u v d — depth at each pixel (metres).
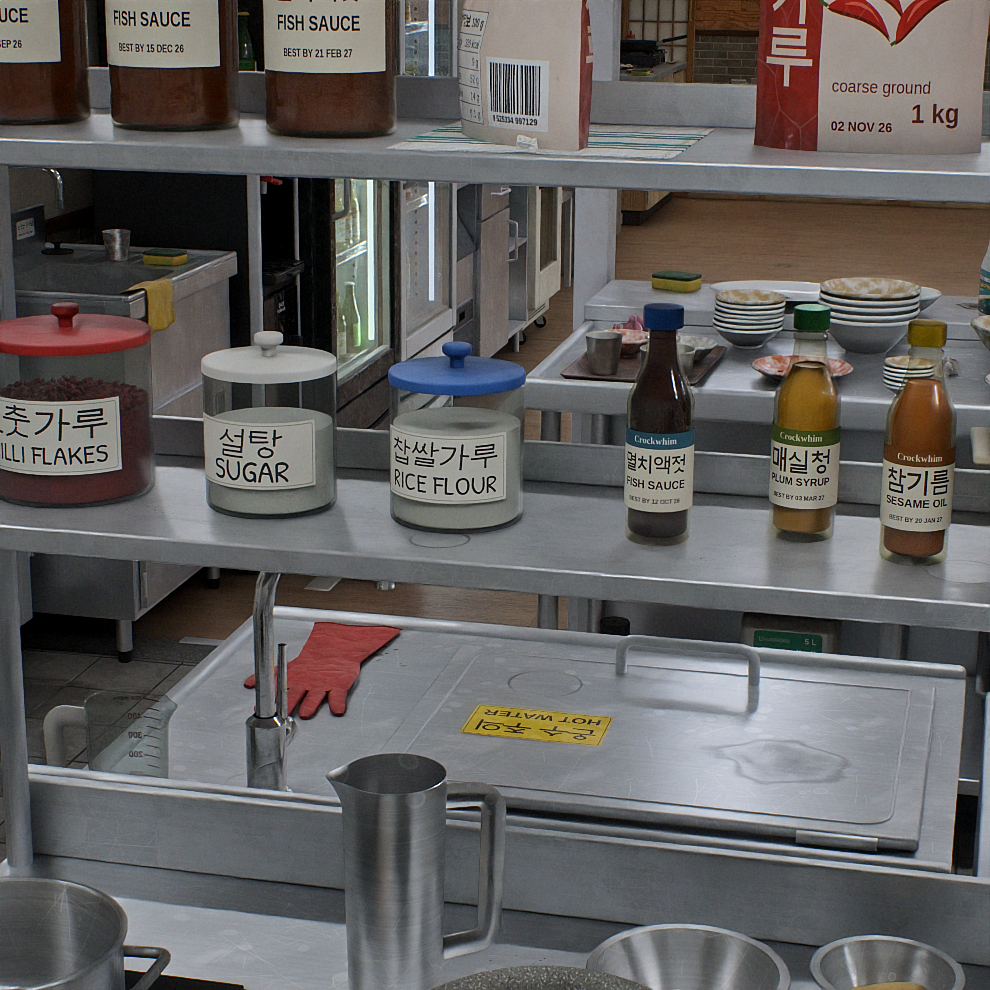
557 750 2.299
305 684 2.505
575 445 1.820
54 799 2.053
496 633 2.700
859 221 12.370
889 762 2.274
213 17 1.639
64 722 2.152
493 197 7.836
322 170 1.553
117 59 1.649
